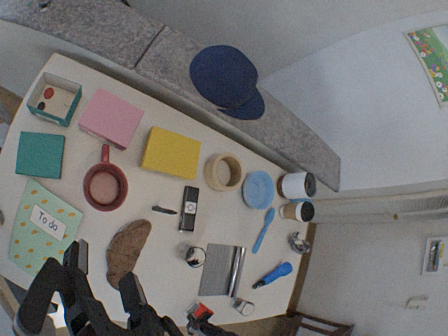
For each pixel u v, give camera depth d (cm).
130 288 13.4
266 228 60.2
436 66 47.0
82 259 10.0
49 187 28.9
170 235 43.8
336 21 97.1
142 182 41.7
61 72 30.9
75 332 5.7
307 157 69.3
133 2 109.5
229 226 53.7
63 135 30.0
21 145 23.6
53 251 26.4
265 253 60.4
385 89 75.8
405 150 61.4
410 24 59.5
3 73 37.3
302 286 176.4
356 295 127.7
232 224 54.3
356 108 89.4
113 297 32.9
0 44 20.2
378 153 72.9
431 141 50.5
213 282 48.2
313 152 72.4
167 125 46.7
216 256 49.9
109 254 33.6
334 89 105.6
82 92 34.6
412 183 55.2
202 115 53.8
